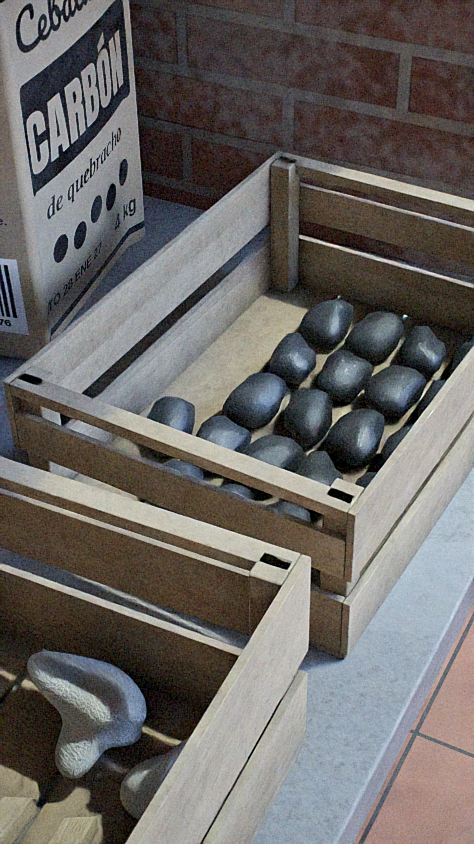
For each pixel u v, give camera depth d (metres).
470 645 1.065
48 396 0.999
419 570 1.065
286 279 1.373
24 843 0.861
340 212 1.314
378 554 0.989
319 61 1.352
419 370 1.245
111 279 1.425
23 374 1.022
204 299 1.273
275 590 0.787
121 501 0.843
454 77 1.290
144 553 0.864
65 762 0.875
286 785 0.902
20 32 1.110
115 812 0.879
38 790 0.894
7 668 0.980
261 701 0.784
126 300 1.132
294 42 1.353
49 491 0.852
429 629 1.014
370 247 1.462
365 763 0.915
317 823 0.878
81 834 0.846
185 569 0.854
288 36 1.353
